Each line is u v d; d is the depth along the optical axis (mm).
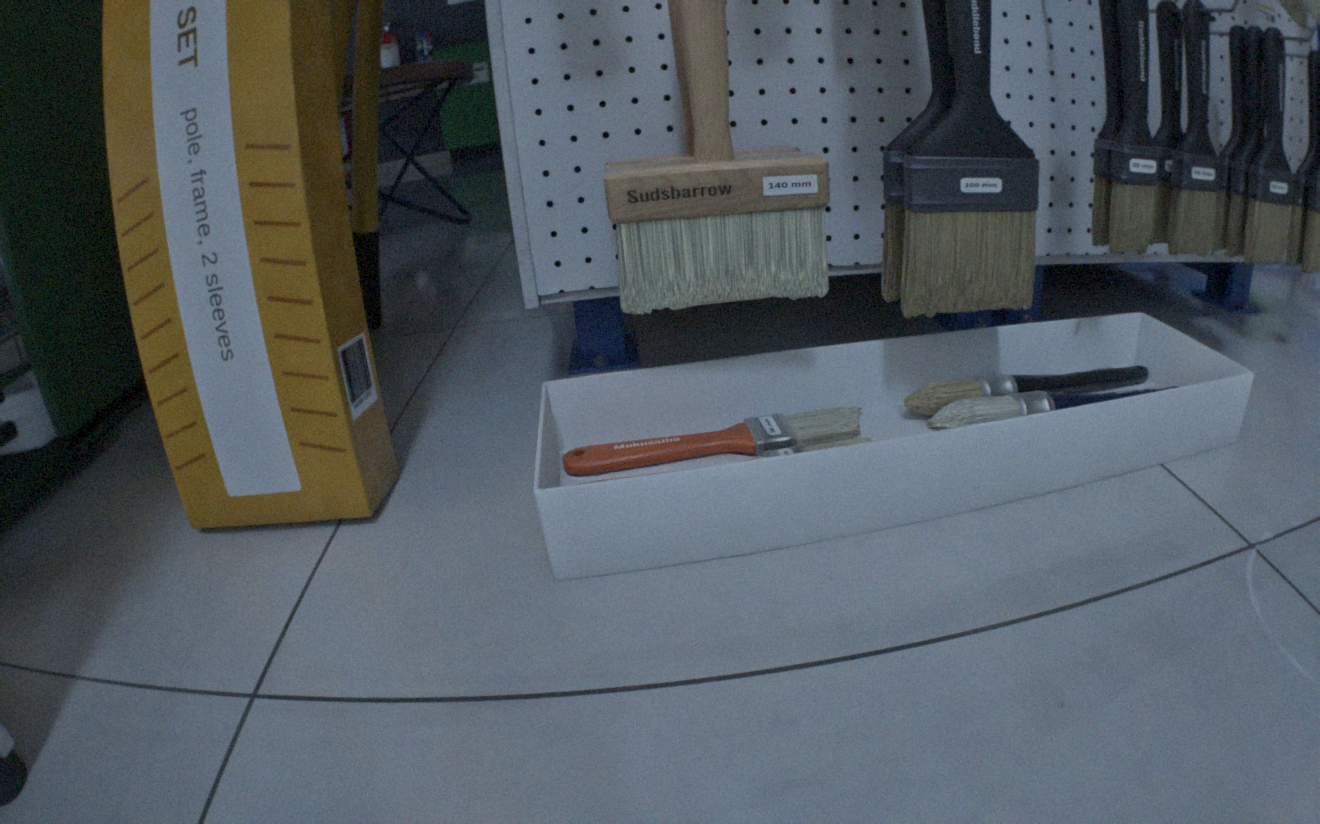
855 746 261
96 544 432
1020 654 290
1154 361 519
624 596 367
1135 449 404
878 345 507
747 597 357
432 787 255
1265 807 171
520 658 328
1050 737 243
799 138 516
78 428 548
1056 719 251
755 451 478
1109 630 290
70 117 509
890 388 525
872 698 283
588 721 288
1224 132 517
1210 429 410
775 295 438
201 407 406
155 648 327
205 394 403
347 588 384
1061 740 240
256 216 370
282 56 339
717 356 669
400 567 402
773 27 475
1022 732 249
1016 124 516
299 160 362
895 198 445
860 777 246
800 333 709
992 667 287
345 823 234
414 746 276
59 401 519
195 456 417
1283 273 860
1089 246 569
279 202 369
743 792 247
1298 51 469
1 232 428
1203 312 694
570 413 499
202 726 276
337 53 759
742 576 373
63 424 524
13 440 670
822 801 238
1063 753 233
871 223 550
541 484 373
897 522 396
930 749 252
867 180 534
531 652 331
